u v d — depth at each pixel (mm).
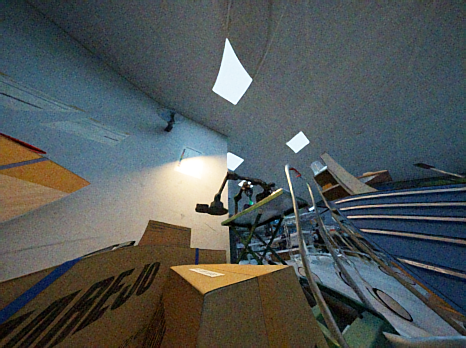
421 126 2880
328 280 1454
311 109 2153
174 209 1150
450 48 2002
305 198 6108
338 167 1825
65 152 918
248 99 1995
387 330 551
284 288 214
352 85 1981
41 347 292
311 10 1459
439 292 987
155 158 1296
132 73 1698
